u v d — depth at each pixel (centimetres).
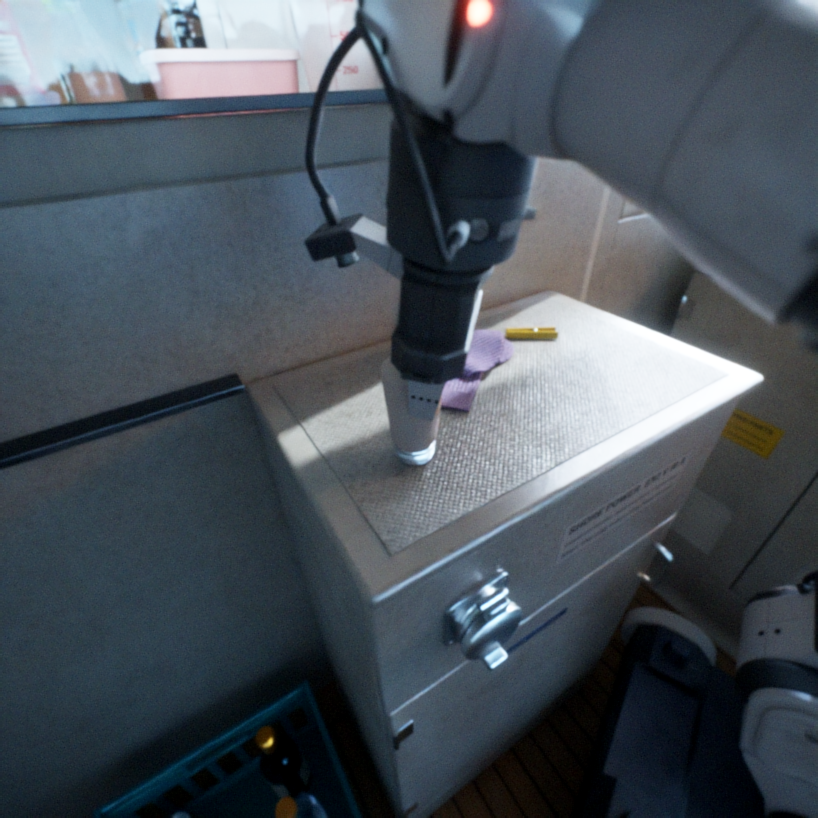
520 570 47.6
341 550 36.0
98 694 72.5
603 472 42.6
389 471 42.7
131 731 81.8
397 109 20.1
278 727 105.7
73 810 84.8
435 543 36.1
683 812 77.8
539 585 53.4
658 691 92.1
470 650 41.9
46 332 43.5
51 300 42.4
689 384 52.8
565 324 66.7
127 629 68.6
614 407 49.7
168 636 74.1
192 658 80.2
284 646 93.8
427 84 18.4
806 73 10.5
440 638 45.6
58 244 40.5
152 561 64.4
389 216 27.5
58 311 43.1
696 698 90.9
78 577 59.4
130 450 54.1
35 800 77.7
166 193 42.8
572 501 45.3
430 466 43.1
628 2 13.7
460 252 25.8
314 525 45.9
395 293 62.6
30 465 49.0
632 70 13.6
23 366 43.9
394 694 46.9
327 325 59.5
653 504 61.0
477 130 18.0
